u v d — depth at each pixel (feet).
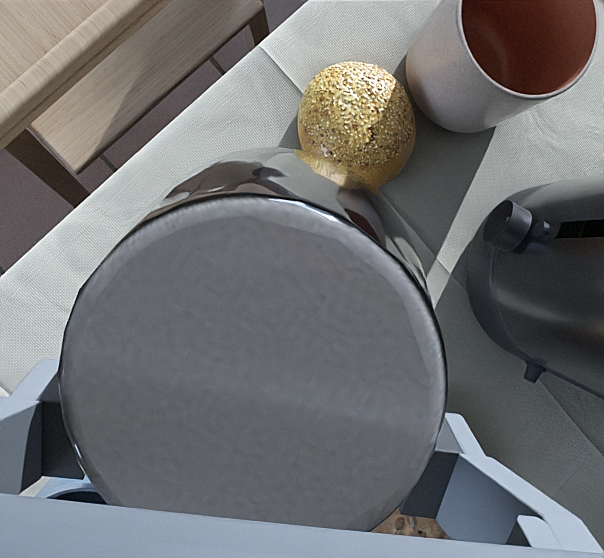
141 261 0.266
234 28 2.268
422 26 0.950
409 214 1.063
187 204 0.264
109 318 0.272
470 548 0.227
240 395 0.280
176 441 0.286
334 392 0.280
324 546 0.211
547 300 0.799
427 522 1.000
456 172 1.076
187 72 2.249
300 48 1.012
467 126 0.990
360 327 0.273
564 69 0.896
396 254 0.279
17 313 0.951
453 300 1.087
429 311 0.275
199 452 0.287
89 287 0.270
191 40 2.240
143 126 3.321
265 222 0.262
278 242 0.264
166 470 0.289
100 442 0.286
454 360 1.095
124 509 0.211
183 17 2.230
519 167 1.098
